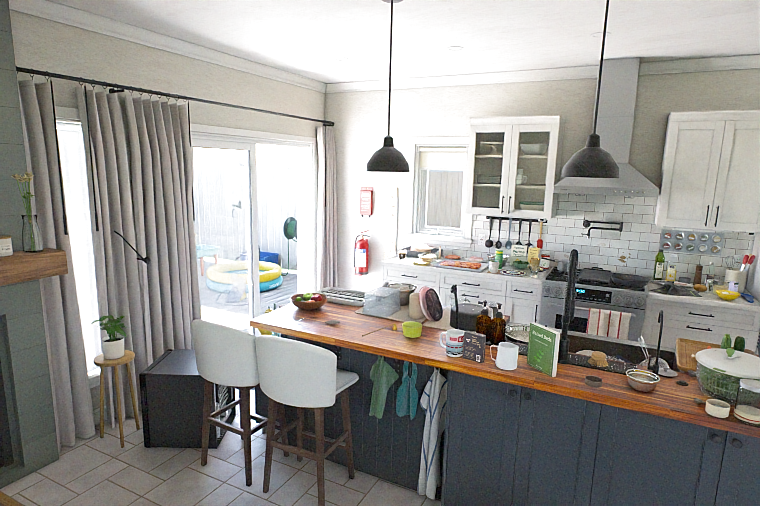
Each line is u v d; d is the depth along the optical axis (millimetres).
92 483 2725
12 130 2531
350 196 5425
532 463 2147
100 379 3077
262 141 4572
